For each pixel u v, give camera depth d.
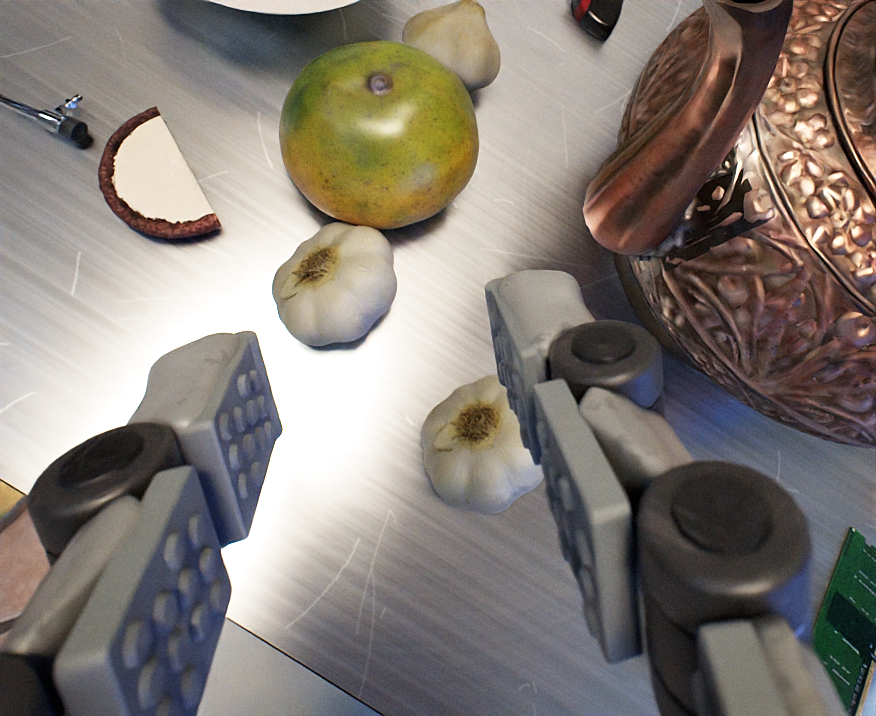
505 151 0.313
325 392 0.247
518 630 0.234
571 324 0.080
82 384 0.225
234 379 0.079
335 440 0.241
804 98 0.193
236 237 0.260
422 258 0.279
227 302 0.249
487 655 0.228
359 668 0.216
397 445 0.247
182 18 0.291
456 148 0.244
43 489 0.061
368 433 0.245
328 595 0.221
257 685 0.855
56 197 0.246
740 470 0.053
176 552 0.056
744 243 0.190
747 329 0.195
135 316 0.238
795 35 0.207
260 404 0.086
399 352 0.261
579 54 0.351
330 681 0.222
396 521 0.236
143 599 0.051
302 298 0.226
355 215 0.242
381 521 0.235
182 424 0.070
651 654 0.052
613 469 0.060
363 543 0.231
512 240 0.295
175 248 0.252
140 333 0.236
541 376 0.077
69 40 0.272
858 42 0.197
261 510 0.226
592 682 0.234
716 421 0.289
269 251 0.262
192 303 0.246
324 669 0.213
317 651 0.215
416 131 0.232
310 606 0.219
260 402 0.086
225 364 0.081
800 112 0.192
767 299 0.188
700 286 0.201
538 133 0.323
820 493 0.290
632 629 0.055
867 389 0.187
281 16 0.307
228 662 0.856
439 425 0.233
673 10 0.386
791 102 0.193
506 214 0.299
